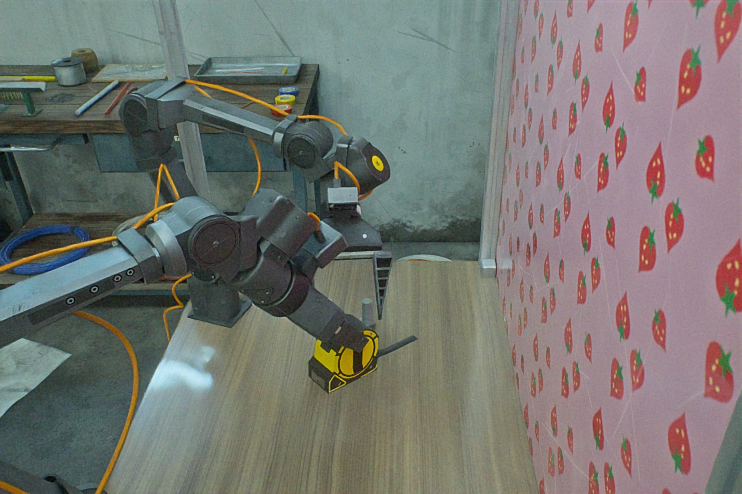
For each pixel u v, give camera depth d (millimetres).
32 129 2146
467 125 2757
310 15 2538
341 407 1043
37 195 2986
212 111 1006
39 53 2646
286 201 689
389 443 981
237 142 2164
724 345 384
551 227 831
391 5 2511
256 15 2543
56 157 2884
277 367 1123
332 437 993
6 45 2633
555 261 808
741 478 307
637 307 525
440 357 1136
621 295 563
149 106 1012
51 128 2143
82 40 2613
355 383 1087
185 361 1141
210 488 922
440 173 2877
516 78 1101
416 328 1202
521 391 1039
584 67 684
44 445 2102
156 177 1106
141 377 2348
